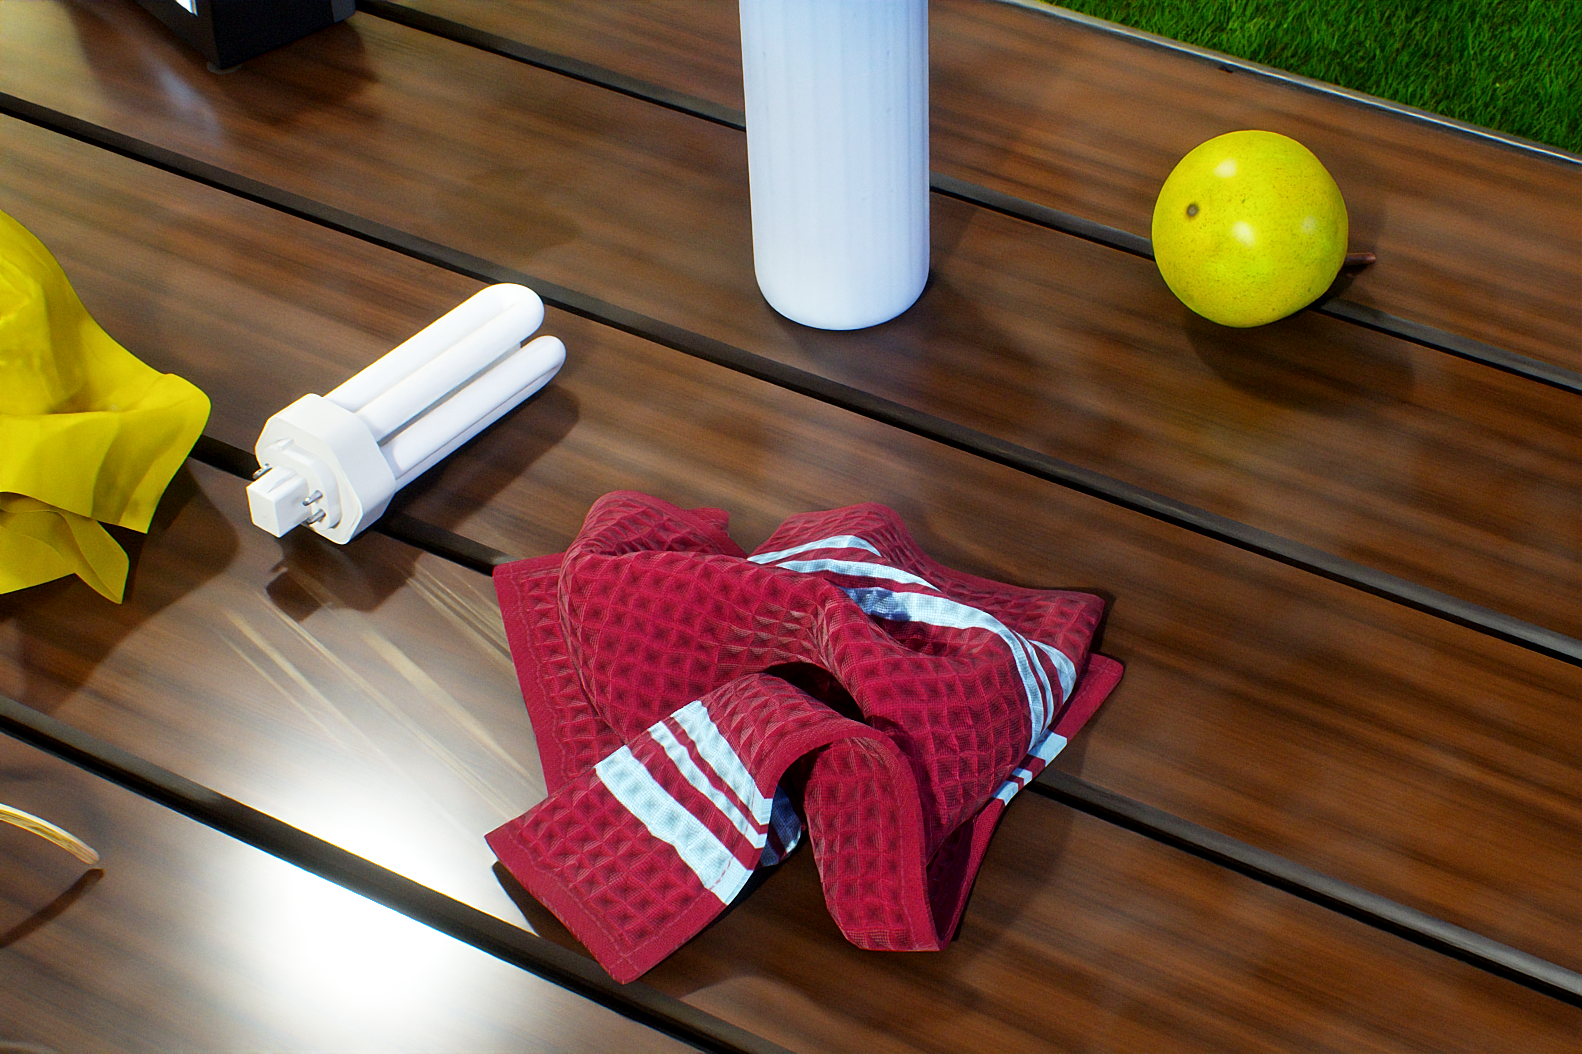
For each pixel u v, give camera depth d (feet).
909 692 2.647
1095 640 2.948
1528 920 2.664
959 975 2.619
